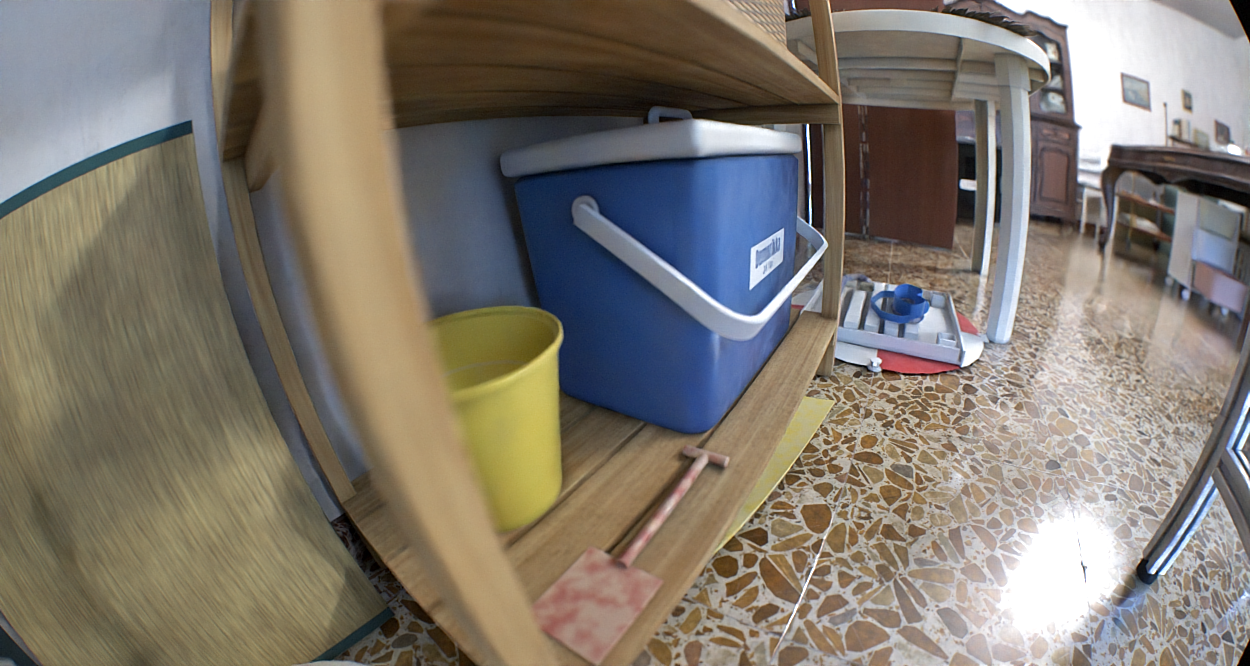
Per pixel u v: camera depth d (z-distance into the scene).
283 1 0.052
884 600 0.338
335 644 0.333
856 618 0.331
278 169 0.079
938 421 0.580
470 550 0.122
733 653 0.333
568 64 0.294
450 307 0.559
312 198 0.072
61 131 0.122
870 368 0.766
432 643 0.367
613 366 0.507
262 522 0.300
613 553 0.340
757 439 0.455
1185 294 0.663
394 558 0.342
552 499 0.402
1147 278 0.976
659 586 0.301
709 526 0.353
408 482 0.102
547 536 0.365
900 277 1.279
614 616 0.278
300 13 0.056
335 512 0.451
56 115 0.111
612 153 0.380
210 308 0.274
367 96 0.075
